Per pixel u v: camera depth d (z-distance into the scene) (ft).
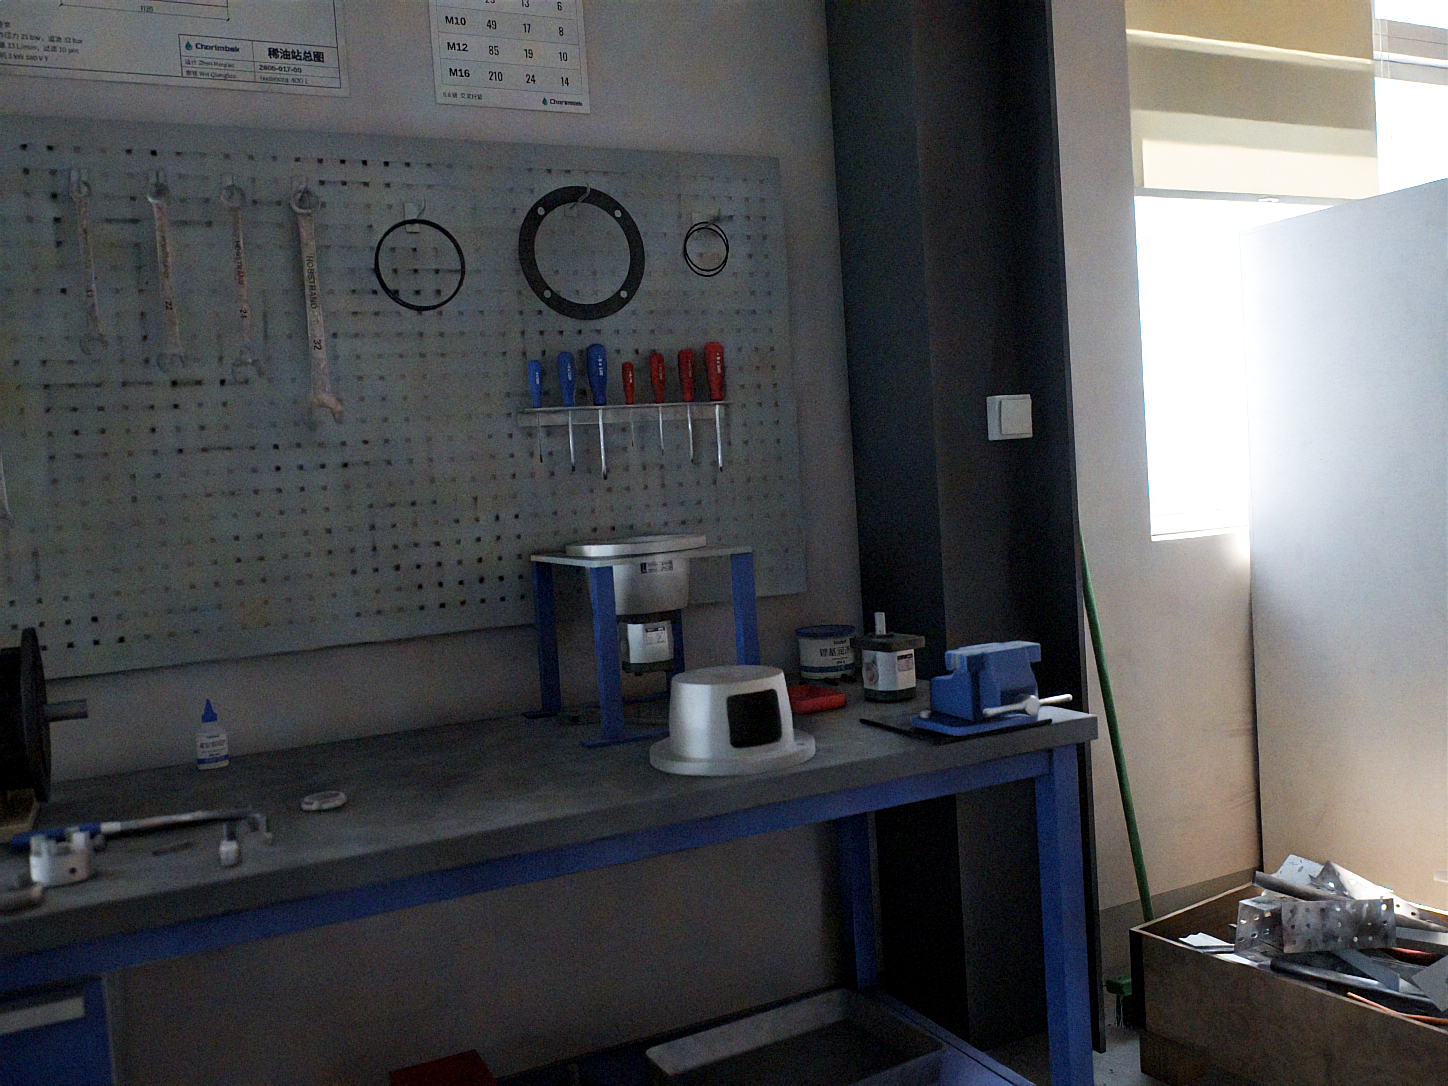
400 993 7.431
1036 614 8.780
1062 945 6.532
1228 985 7.603
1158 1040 8.109
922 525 8.061
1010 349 8.700
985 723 6.156
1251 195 10.597
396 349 7.274
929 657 8.114
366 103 7.255
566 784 5.766
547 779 5.890
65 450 6.533
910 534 8.193
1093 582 9.735
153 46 6.750
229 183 6.855
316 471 7.090
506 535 7.583
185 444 6.787
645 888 8.115
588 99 7.842
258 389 6.946
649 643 7.059
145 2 6.729
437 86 7.426
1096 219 9.685
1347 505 9.473
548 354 7.680
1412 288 8.856
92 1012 4.536
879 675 7.191
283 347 7.000
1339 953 7.704
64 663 6.548
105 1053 4.557
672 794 5.452
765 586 8.371
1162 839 10.103
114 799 6.078
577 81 7.808
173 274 6.746
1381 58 11.270
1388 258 9.002
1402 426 9.013
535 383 7.490
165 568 6.829
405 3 7.342
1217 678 10.342
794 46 8.489
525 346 7.614
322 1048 7.238
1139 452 9.921
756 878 8.473
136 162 6.657
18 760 5.597
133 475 6.751
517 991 7.748
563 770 6.054
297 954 7.168
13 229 6.411
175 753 6.867
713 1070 7.456
